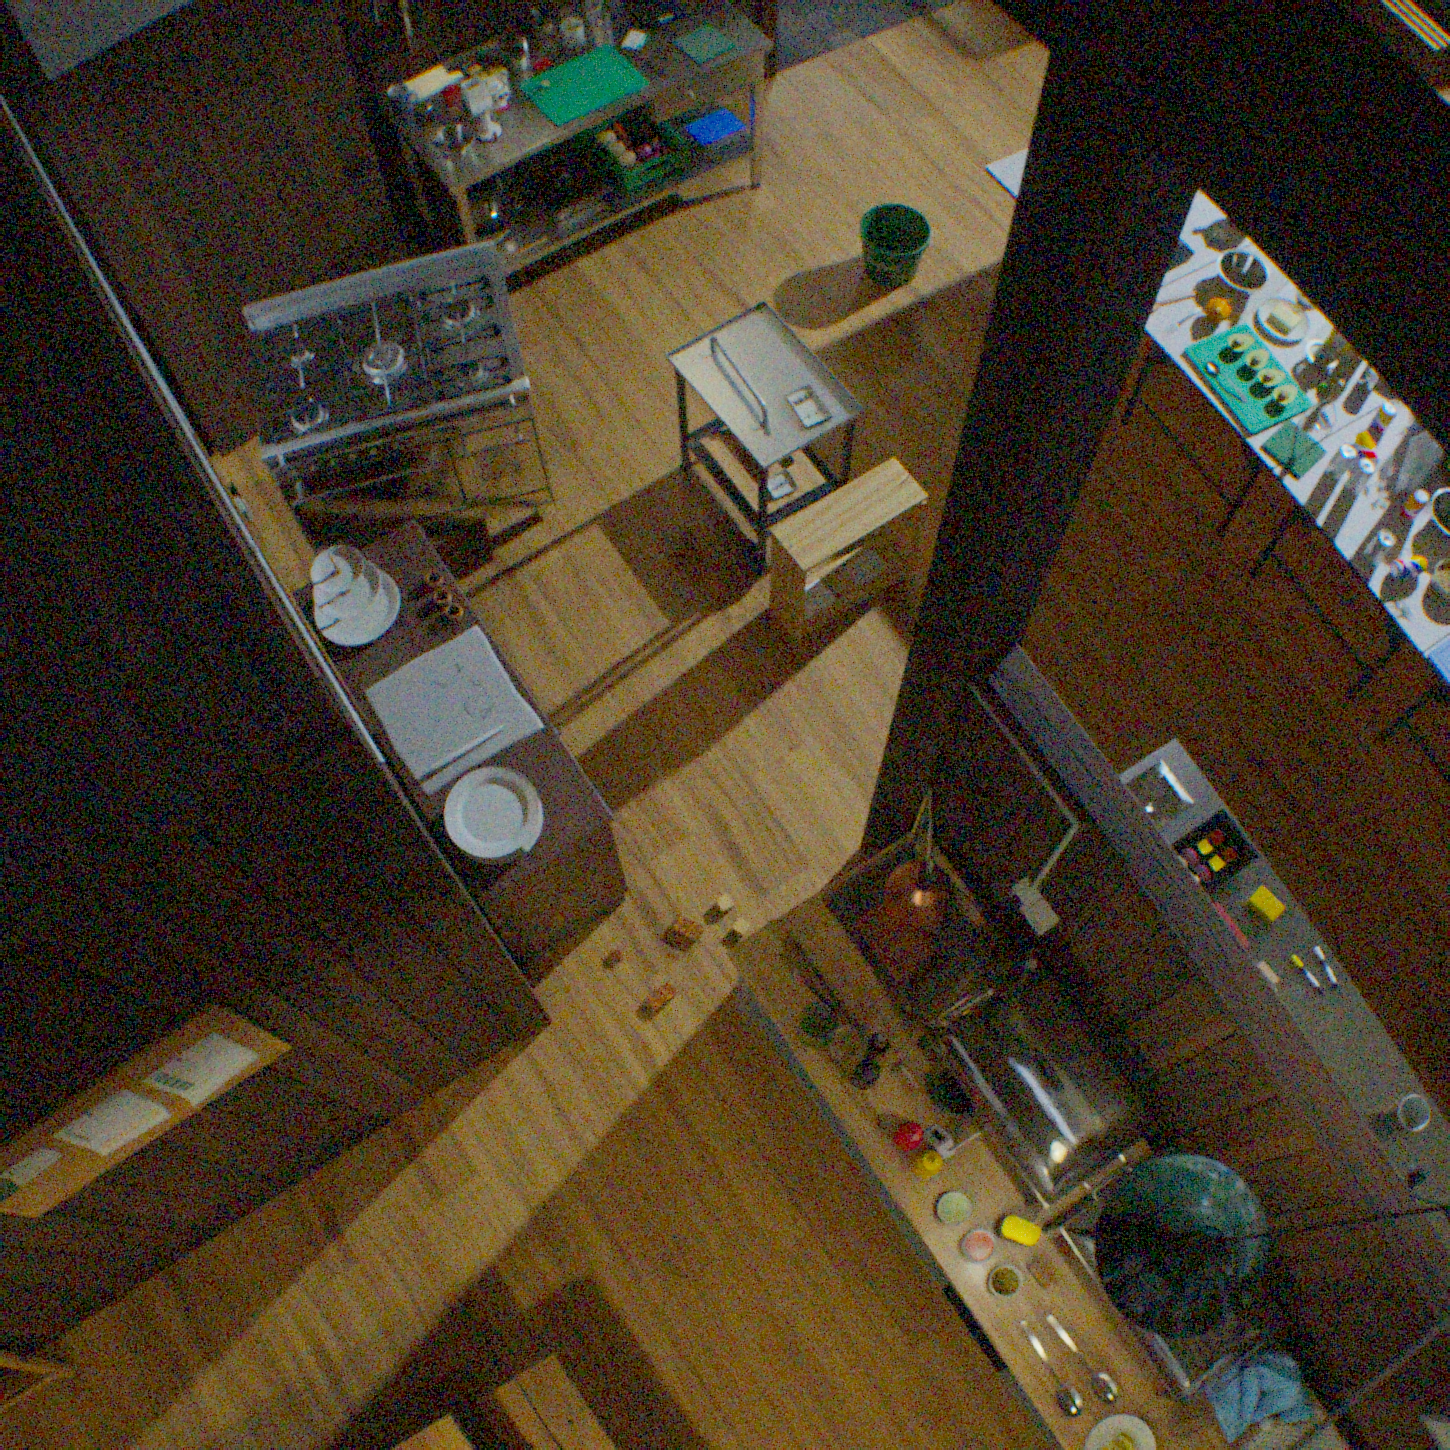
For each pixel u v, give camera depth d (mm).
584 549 5291
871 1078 3796
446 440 4688
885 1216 4706
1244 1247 2554
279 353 4502
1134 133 1583
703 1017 4869
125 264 4212
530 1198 4728
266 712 2268
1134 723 5111
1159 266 1945
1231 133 1423
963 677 3258
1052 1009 3685
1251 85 1344
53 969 2396
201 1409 4554
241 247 4493
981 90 5884
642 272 5611
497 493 5017
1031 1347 3771
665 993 4862
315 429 4418
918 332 5526
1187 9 1354
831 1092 3943
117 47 3458
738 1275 4664
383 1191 4734
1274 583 5251
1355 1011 3940
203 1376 4582
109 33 3856
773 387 4627
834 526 4686
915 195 5713
